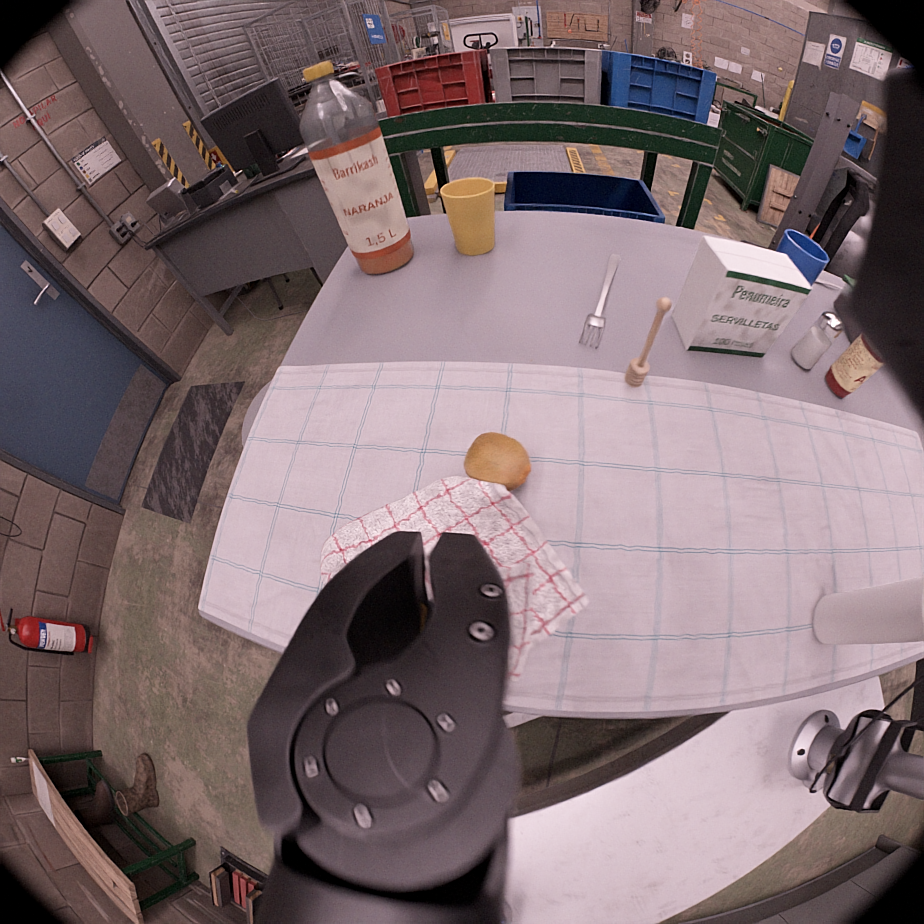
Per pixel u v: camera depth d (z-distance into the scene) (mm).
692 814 219
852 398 263
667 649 219
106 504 1197
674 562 246
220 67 919
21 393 719
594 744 722
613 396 316
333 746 59
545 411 320
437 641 88
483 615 96
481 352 362
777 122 1150
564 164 1974
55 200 545
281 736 59
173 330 1516
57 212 571
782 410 277
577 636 238
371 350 390
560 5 2311
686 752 261
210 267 1228
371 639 110
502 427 320
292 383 391
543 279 400
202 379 1583
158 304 1364
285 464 343
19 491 706
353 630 96
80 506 1042
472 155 2243
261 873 565
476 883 56
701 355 322
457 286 416
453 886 57
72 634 826
